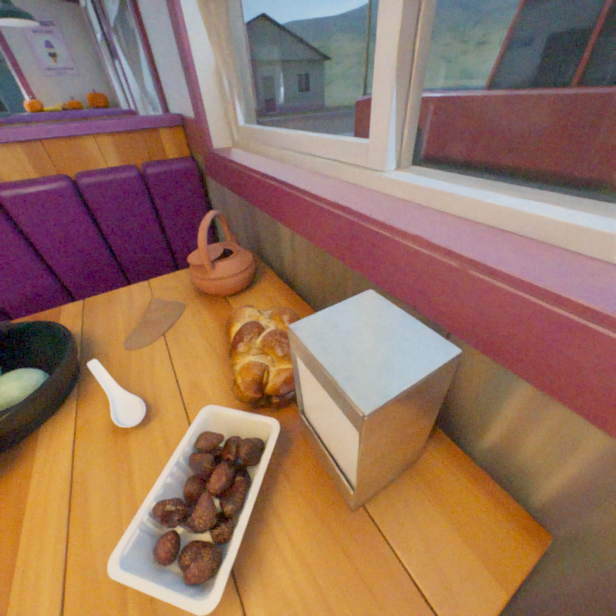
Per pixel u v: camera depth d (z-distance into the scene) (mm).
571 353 212
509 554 268
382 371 214
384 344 237
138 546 265
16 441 381
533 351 235
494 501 303
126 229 982
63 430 396
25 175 883
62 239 901
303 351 248
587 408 216
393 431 234
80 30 3599
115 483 337
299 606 248
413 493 313
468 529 285
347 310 275
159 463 353
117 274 1063
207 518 270
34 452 373
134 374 471
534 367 239
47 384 391
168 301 595
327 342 242
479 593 249
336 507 306
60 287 990
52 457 366
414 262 312
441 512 297
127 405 415
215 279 589
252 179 633
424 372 211
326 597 252
